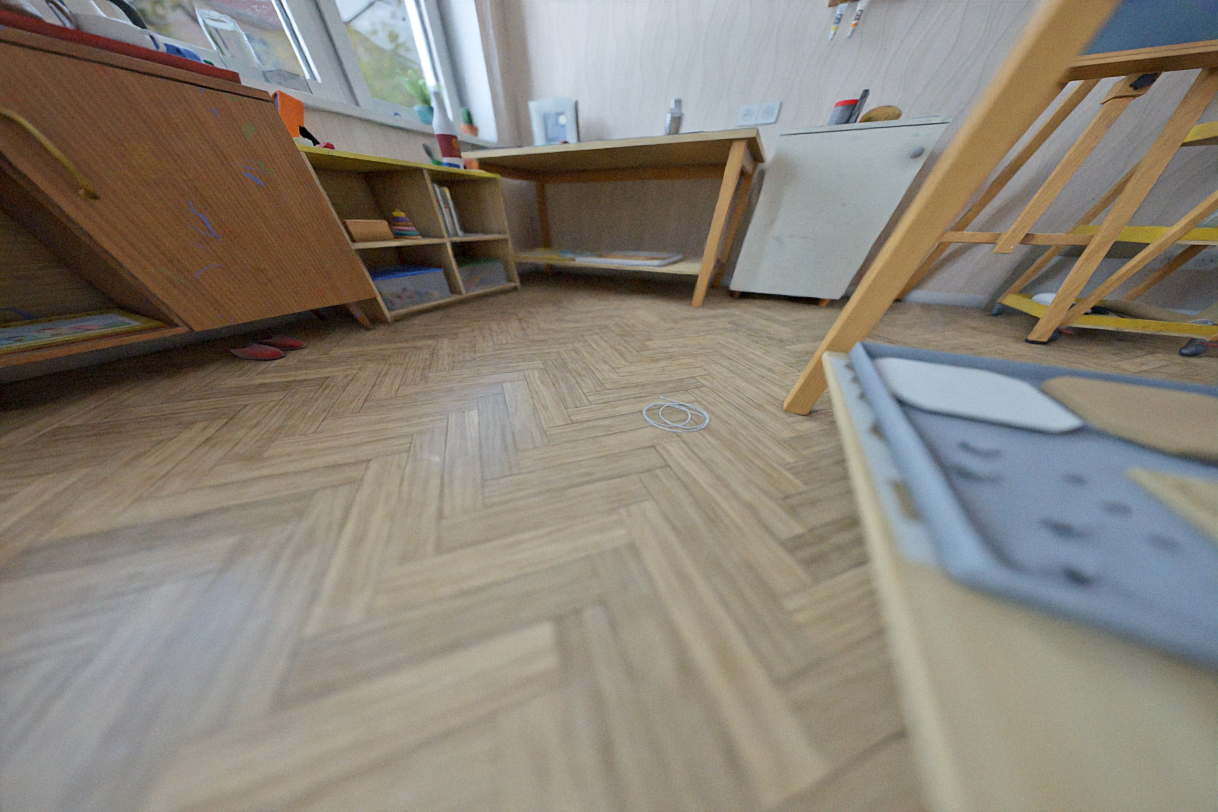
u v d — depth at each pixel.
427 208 1.198
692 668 0.287
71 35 0.504
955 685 0.156
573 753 0.241
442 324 1.186
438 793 0.224
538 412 0.660
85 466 0.509
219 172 0.673
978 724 0.144
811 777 0.232
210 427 0.604
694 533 0.410
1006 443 0.319
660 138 1.079
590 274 2.214
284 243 0.801
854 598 0.342
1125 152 1.073
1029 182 1.195
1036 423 0.333
